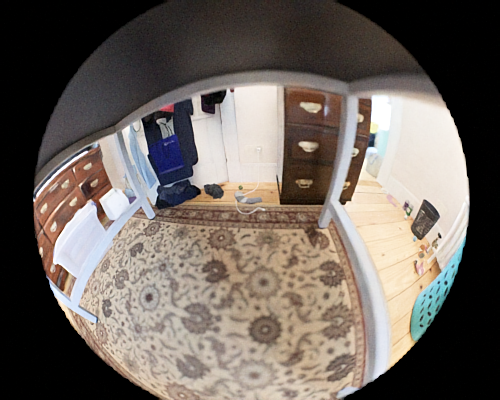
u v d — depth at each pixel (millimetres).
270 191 1107
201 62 194
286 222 790
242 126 980
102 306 216
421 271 217
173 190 943
